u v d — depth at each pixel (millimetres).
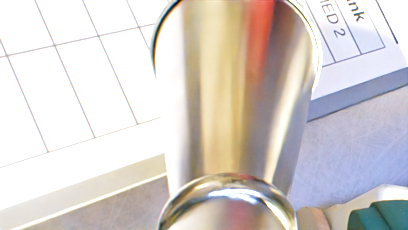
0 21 253
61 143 249
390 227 85
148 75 277
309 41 162
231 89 124
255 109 121
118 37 276
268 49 139
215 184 100
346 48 339
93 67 266
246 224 91
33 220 236
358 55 342
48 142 247
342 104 327
